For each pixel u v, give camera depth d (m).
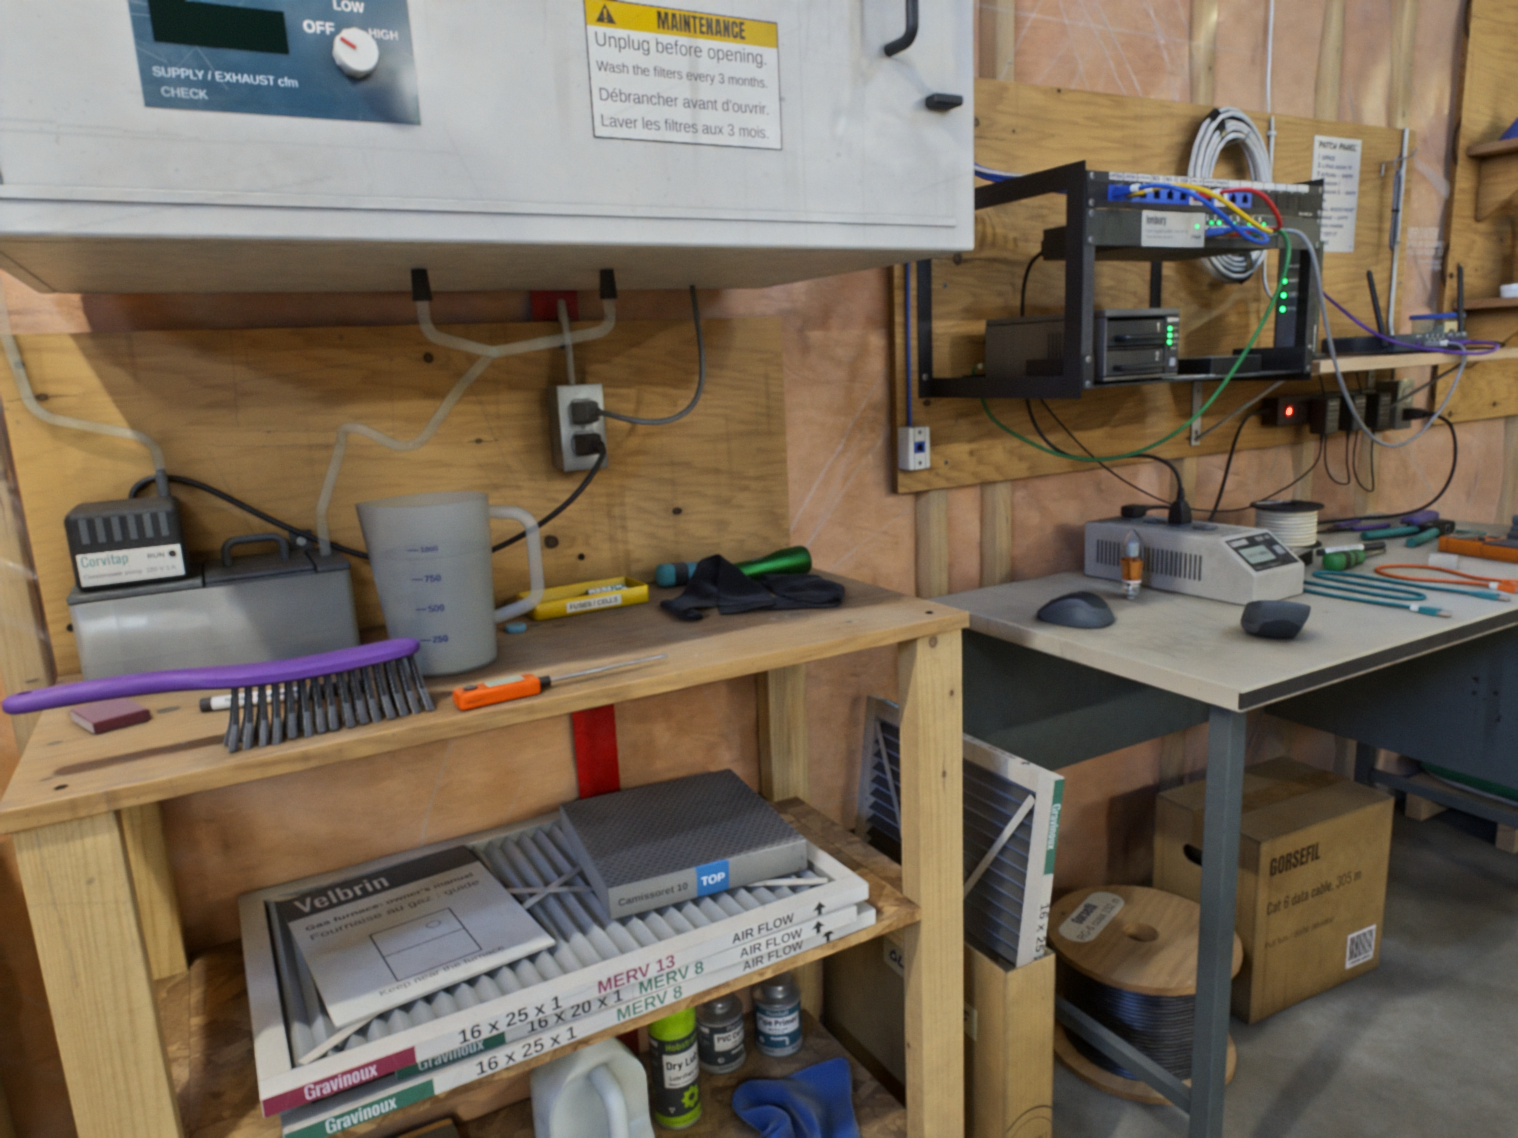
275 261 0.798
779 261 0.988
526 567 1.279
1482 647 1.646
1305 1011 1.726
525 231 0.762
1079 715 1.749
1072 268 1.269
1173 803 1.783
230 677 0.798
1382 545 1.786
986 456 1.622
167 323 1.067
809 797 1.515
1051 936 1.633
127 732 0.867
